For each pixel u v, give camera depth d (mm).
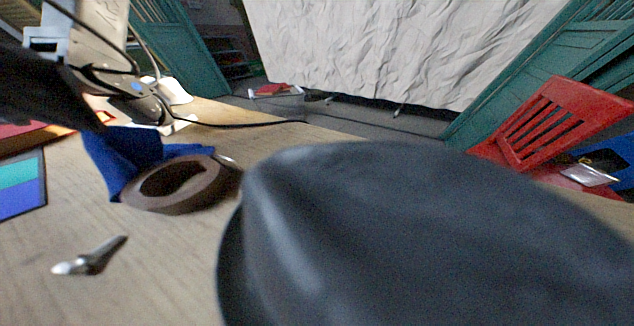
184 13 1552
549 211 63
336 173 91
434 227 72
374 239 61
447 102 1304
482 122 982
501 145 633
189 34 1691
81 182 200
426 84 1268
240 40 2944
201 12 2329
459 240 67
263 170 83
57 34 179
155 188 178
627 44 486
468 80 1136
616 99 326
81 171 215
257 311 108
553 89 480
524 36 863
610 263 54
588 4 630
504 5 804
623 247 54
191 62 1832
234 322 99
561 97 446
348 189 88
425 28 1003
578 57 580
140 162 188
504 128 652
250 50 3185
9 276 125
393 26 1052
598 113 347
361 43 1214
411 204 80
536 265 57
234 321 99
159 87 353
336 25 1202
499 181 71
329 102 2151
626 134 802
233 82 2890
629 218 167
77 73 186
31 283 122
